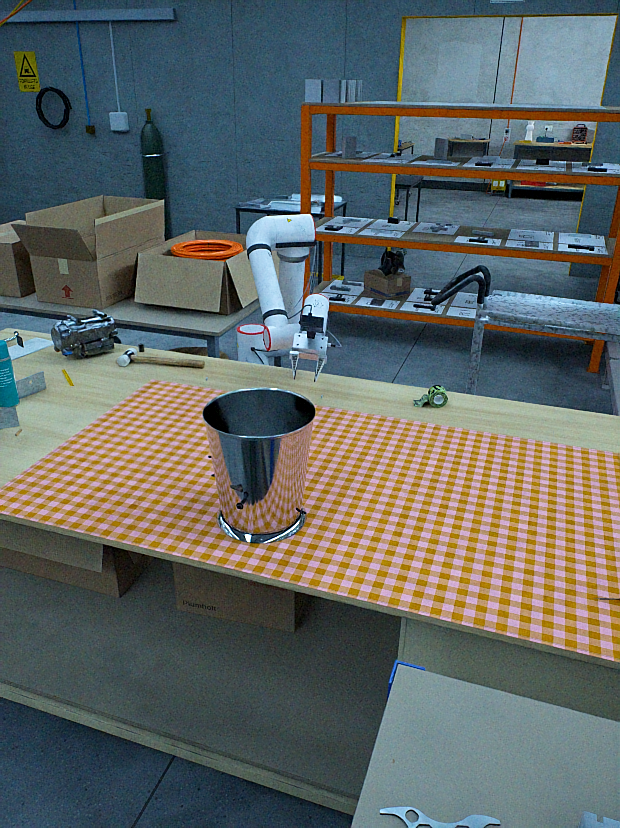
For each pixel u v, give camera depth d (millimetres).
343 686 1925
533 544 1467
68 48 7547
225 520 1496
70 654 2019
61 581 2300
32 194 8514
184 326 2883
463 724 996
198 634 2098
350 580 1354
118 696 1884
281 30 6744
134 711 1840
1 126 8246
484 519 1549
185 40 7092
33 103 7974
